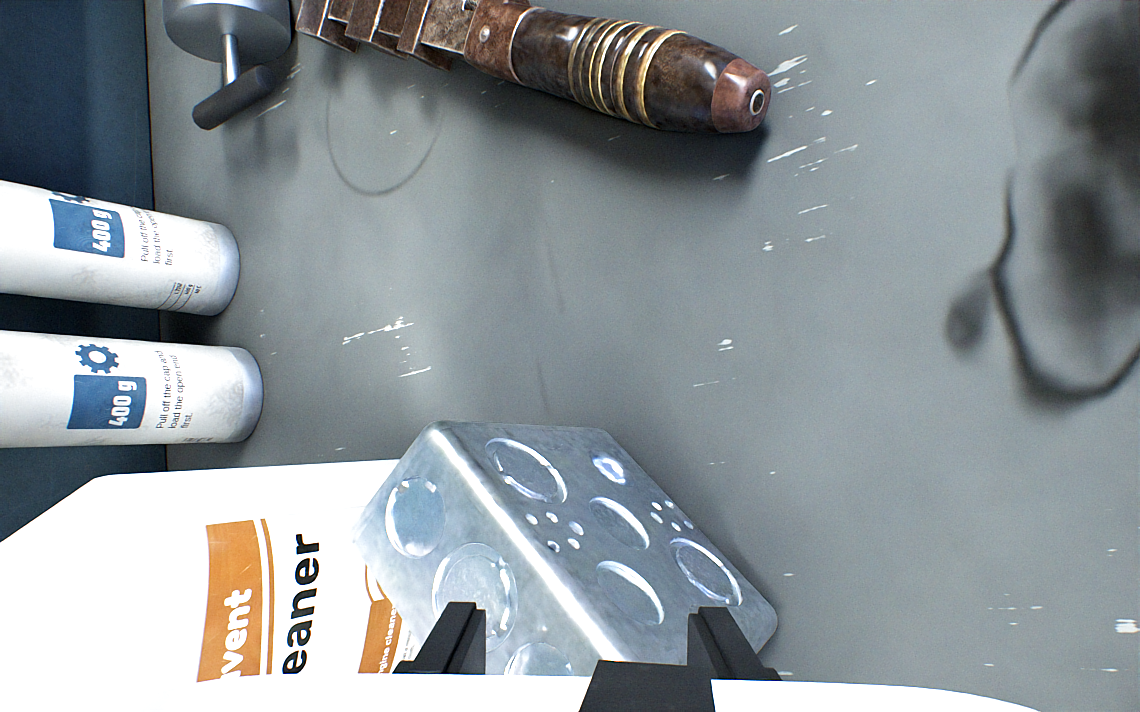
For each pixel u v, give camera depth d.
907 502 0.248
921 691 0.083
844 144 0.263
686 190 0.296
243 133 0.465
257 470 0.292
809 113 0.270
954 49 0.244
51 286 0.396
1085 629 0.220
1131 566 0.214
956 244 0.242
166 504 0.245
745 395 0.280
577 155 0.326
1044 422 0.227
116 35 0.518
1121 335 0.217
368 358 0.396
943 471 0.242
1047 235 0.228
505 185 0.348
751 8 0.284
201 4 0.395
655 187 0.304
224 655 0.255
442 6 0.342
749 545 0.277
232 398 0.431
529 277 0.338
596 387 0.316
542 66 0.302
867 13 0.260
